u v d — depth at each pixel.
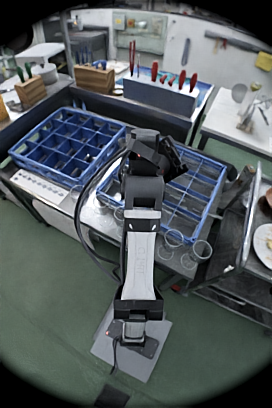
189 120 1.009
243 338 1.189
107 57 2.372
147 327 0.672
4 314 1.215
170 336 1.203
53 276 1.388
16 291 1.310
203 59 1.930
